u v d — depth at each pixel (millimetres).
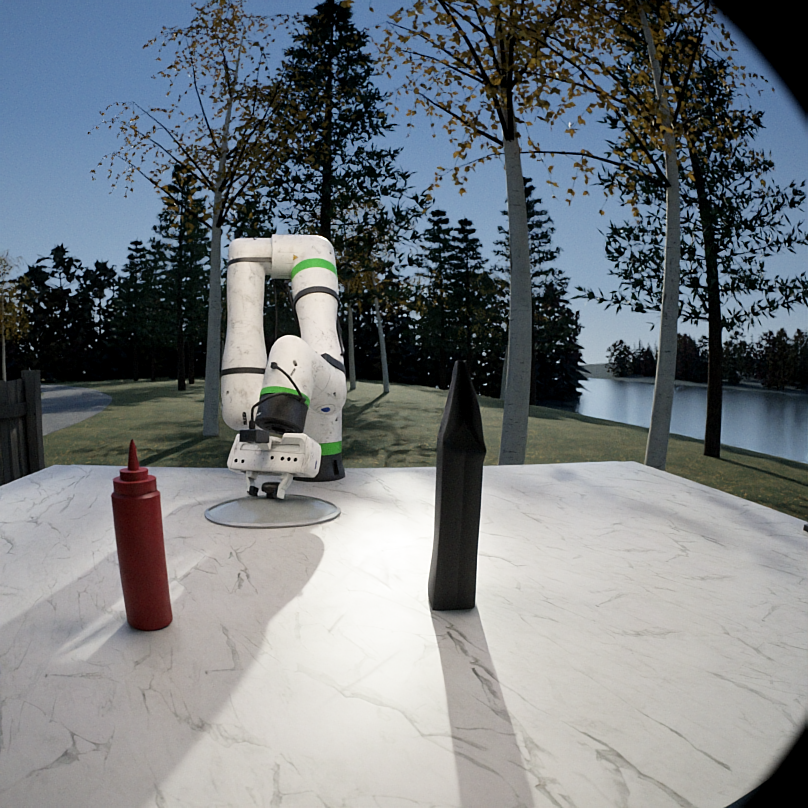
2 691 342
